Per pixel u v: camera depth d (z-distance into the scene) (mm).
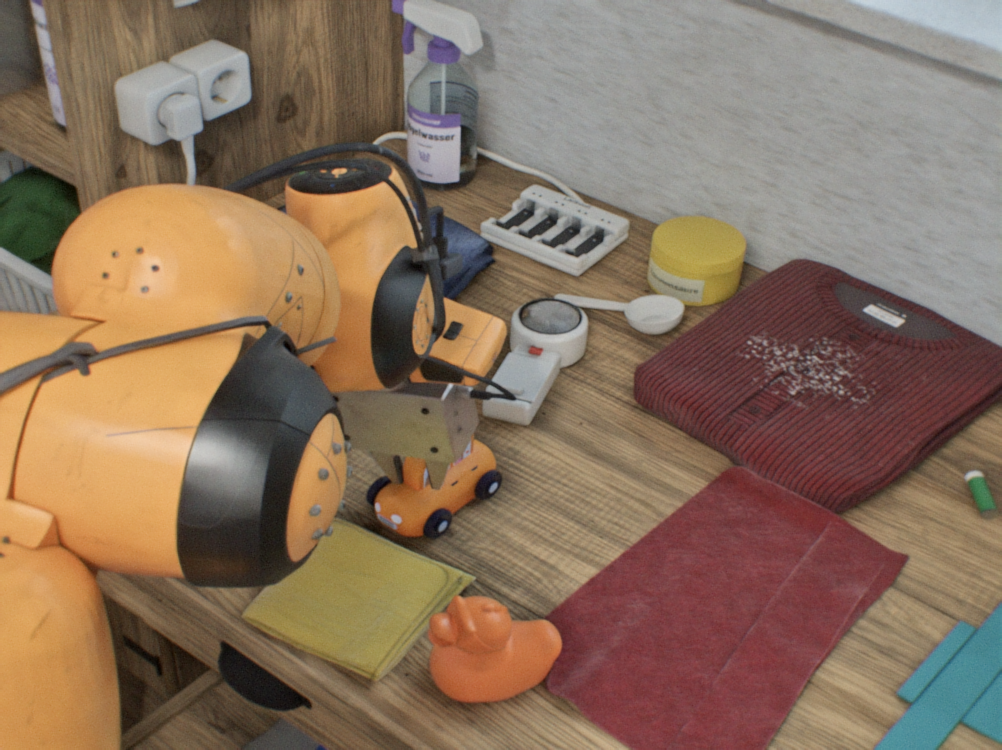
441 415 1154
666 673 1170
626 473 1346
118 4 1413
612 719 1134
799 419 1334
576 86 1630
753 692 1153
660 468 1352
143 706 2164
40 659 558
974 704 1153
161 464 590
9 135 1575
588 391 1432
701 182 1592
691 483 1338
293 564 624
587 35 1581
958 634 1204
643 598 1228
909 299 1505
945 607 1234
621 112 1609
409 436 1184
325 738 1284
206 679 1992
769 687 1156
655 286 1549
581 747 1117
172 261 664
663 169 1616
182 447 591
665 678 1166
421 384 1158
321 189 1022
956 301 1470
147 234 666
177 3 1341
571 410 1410
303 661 1171
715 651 1188
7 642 551
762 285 1494
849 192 1479
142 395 600
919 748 1120
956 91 1346
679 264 1507
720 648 1191
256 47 1579
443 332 1119
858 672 1179
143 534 598
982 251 1420
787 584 1239
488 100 1727
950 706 1151
